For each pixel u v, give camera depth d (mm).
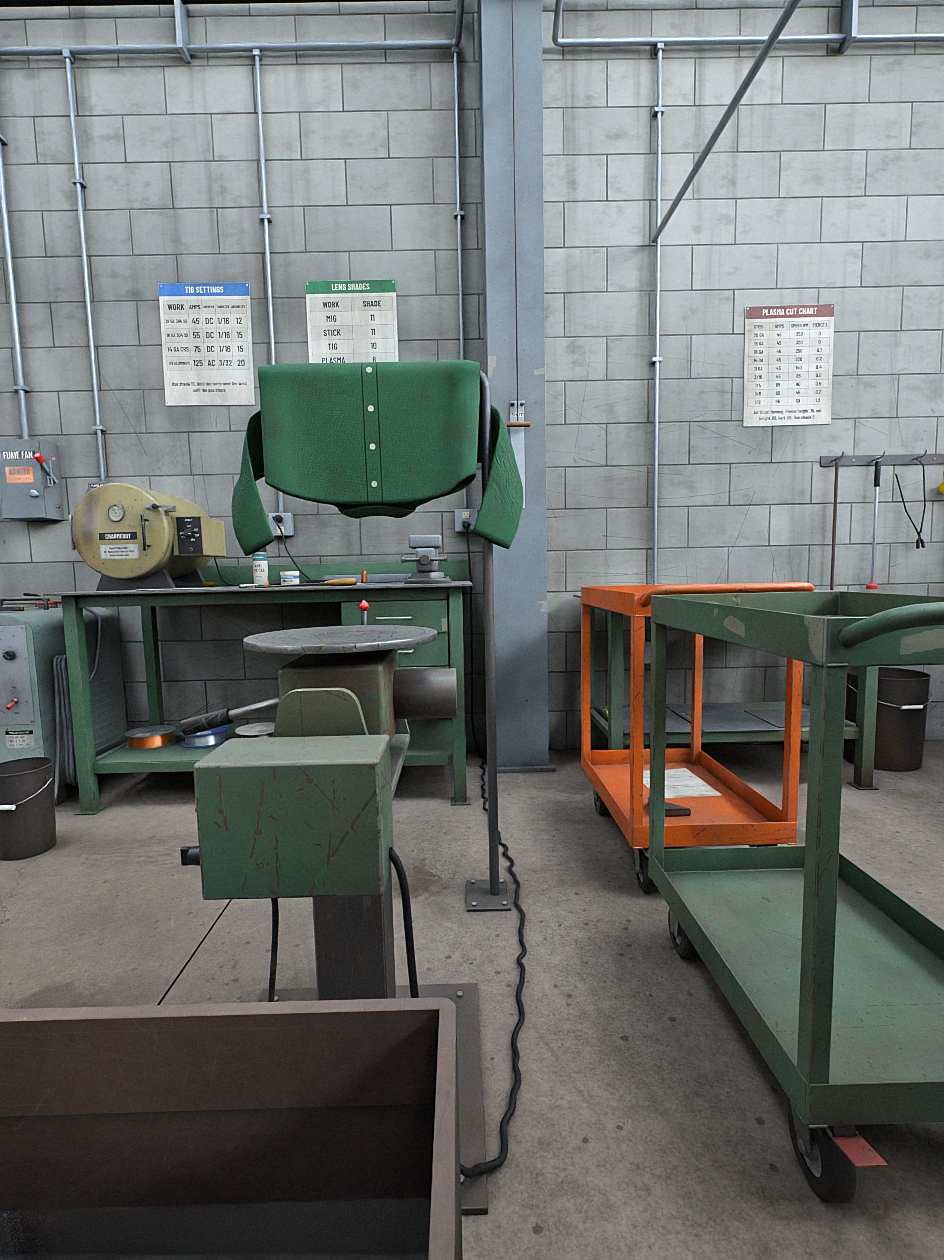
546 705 2773
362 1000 439
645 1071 1116
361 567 2964
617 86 2784
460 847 2036
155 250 2836
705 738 2472
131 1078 432
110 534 2375
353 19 2743
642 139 2808
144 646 2908
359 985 1027
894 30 2772
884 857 1901
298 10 2737
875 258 2873
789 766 1649
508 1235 846
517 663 2751
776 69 2783
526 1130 1004
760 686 3082
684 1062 1134
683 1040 1187
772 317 2893
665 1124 1009
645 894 1718
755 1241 832
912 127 2815
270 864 722
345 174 2811
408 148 2802
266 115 2781
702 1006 1277
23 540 2968
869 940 1232
